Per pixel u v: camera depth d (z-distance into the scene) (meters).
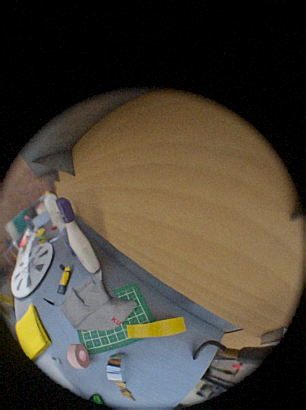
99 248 0.438
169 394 0.072
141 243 0.215
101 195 0.215
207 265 0.134
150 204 0.143
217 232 0.100
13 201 0.702
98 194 0.221
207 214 0.098
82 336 0.180
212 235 0.107
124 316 0.231
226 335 0.189
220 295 0.142
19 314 0.129
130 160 0.114
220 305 0.153
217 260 0.118
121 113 0.059
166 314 0.255
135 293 0.298
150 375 0.124
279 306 0.051
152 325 0.200
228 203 0.075
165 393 0.076
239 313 0.124
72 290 0.271
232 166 0.051
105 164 0.146
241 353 0.058
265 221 0.053
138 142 0.088
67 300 0.244
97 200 0.241
